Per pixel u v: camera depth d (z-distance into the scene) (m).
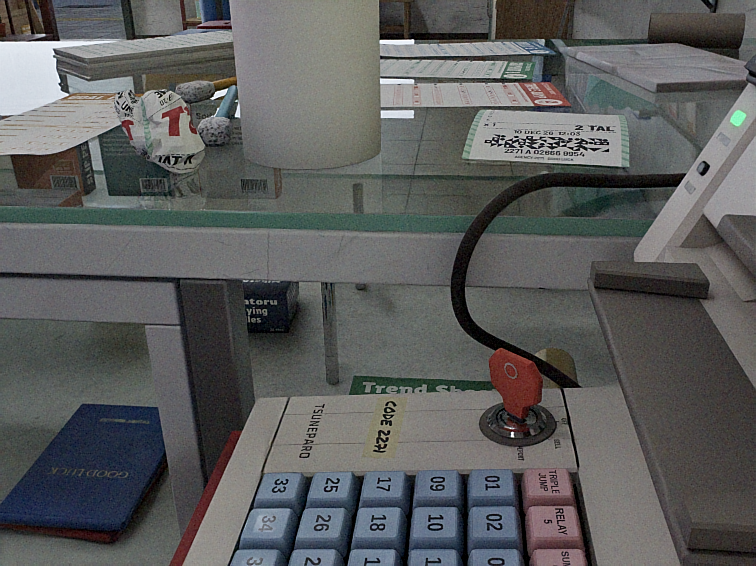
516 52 0.687
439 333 0.764
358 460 0.284
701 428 0.160
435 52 0.694
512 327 0.773
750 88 0.245
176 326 0.340
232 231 0.314
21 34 4.540
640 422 0.163
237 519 0.261
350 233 0.308
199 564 0.244
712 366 0.183
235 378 0.345
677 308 0.211
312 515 0.254
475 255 0.305
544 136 0.382
